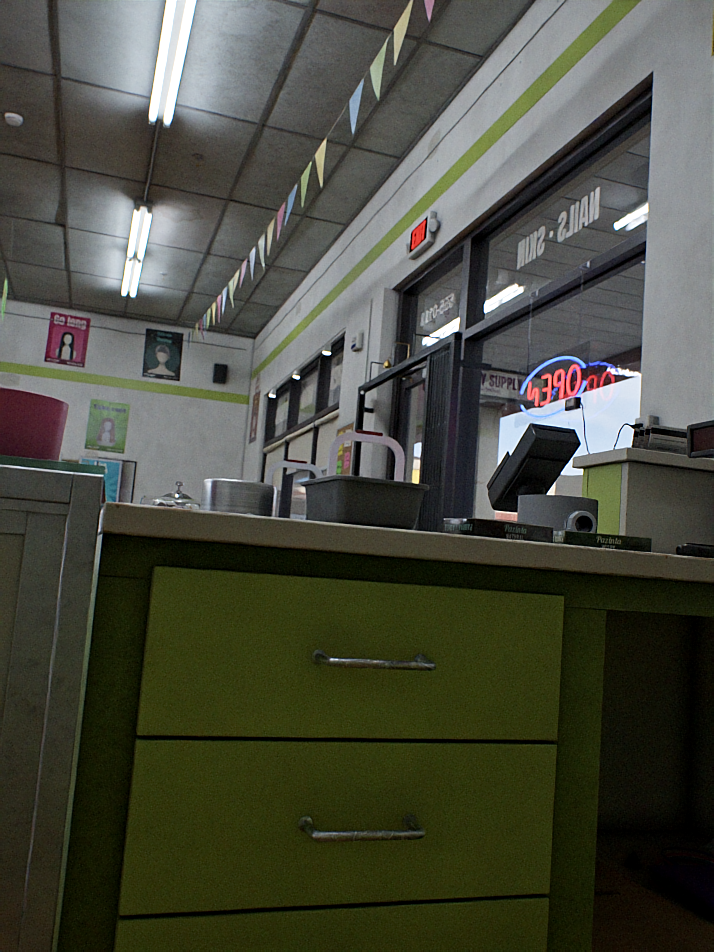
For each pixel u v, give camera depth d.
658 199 2.884
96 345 9.799
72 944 0.663
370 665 0.698
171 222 6.933
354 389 5.924
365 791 0.727
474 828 0.756
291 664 0.715
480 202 4.310
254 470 9.498
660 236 2.851
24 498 0.659
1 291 9.274
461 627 0.767
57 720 0.654
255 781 0.698
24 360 9.537
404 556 0.735
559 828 0.805
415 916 0.732
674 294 2.748
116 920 0.670
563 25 3.665
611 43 3.277
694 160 2.723
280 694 0.710
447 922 0.741
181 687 0.685
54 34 4.511
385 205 5.853
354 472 5.417
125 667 0.692
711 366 2.544
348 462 5.832
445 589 0.765
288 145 5.524
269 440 9.371
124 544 0.699
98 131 5.507
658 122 2.931
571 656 0.823
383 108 4.990
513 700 0.778
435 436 4.159
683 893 1.140
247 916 0.688
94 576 0.837
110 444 9.760
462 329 4.479
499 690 0.774
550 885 0.797
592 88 3.377
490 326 4.180
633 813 1.463
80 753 0.676
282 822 0.703
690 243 2.698
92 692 0.682
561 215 3.710
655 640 1.505
